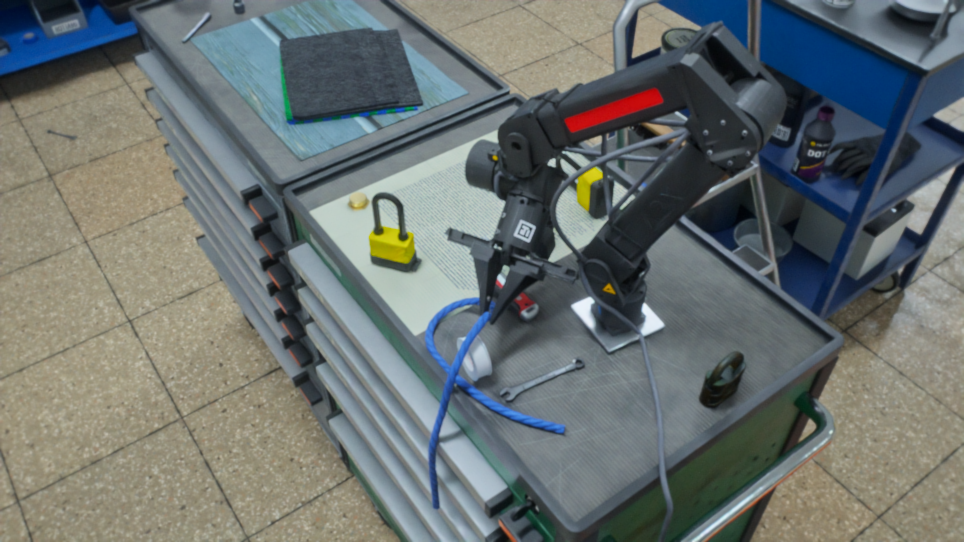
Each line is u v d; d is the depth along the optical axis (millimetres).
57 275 2454
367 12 1656
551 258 1161
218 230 1751
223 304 2367
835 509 1905
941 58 1557
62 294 2399
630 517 951
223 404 2123
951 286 2399
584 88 880
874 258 2177
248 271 1664
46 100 3104
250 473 1981
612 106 840
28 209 2665
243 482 1964
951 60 1563
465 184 1276
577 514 886
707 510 1145
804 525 1877
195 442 2043
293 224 1297
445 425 1046
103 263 2488
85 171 2801
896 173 1978
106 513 1909
